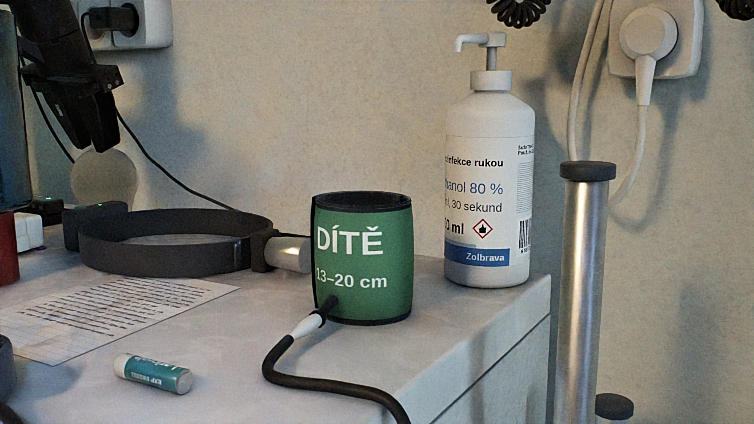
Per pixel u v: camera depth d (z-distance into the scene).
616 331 0.613
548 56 0.602
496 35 0.538
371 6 0.687
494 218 0.542
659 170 0.570
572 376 0.412
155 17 0.812
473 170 0.539
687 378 0.587
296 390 0.380
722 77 0.533
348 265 0.469
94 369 0.409
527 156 0.543
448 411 0.436
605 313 0.615
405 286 0.483
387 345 0.443
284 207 0.793
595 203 0.390
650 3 0.513
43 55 0.695
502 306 0.515
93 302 0.529
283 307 0.517
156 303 0.526
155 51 0.861
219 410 0.358
